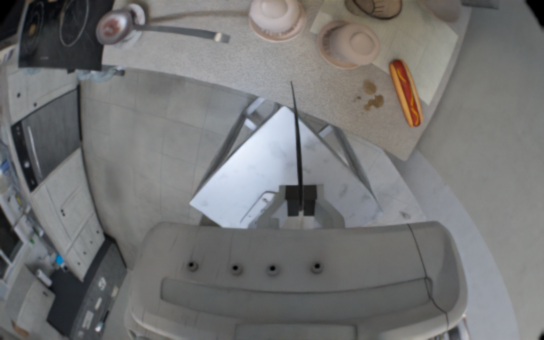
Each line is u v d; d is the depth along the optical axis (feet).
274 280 0.309
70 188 4.501
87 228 5.820
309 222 1.674
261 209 1.815
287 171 1.707
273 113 1.502
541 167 0.269
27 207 3.099
